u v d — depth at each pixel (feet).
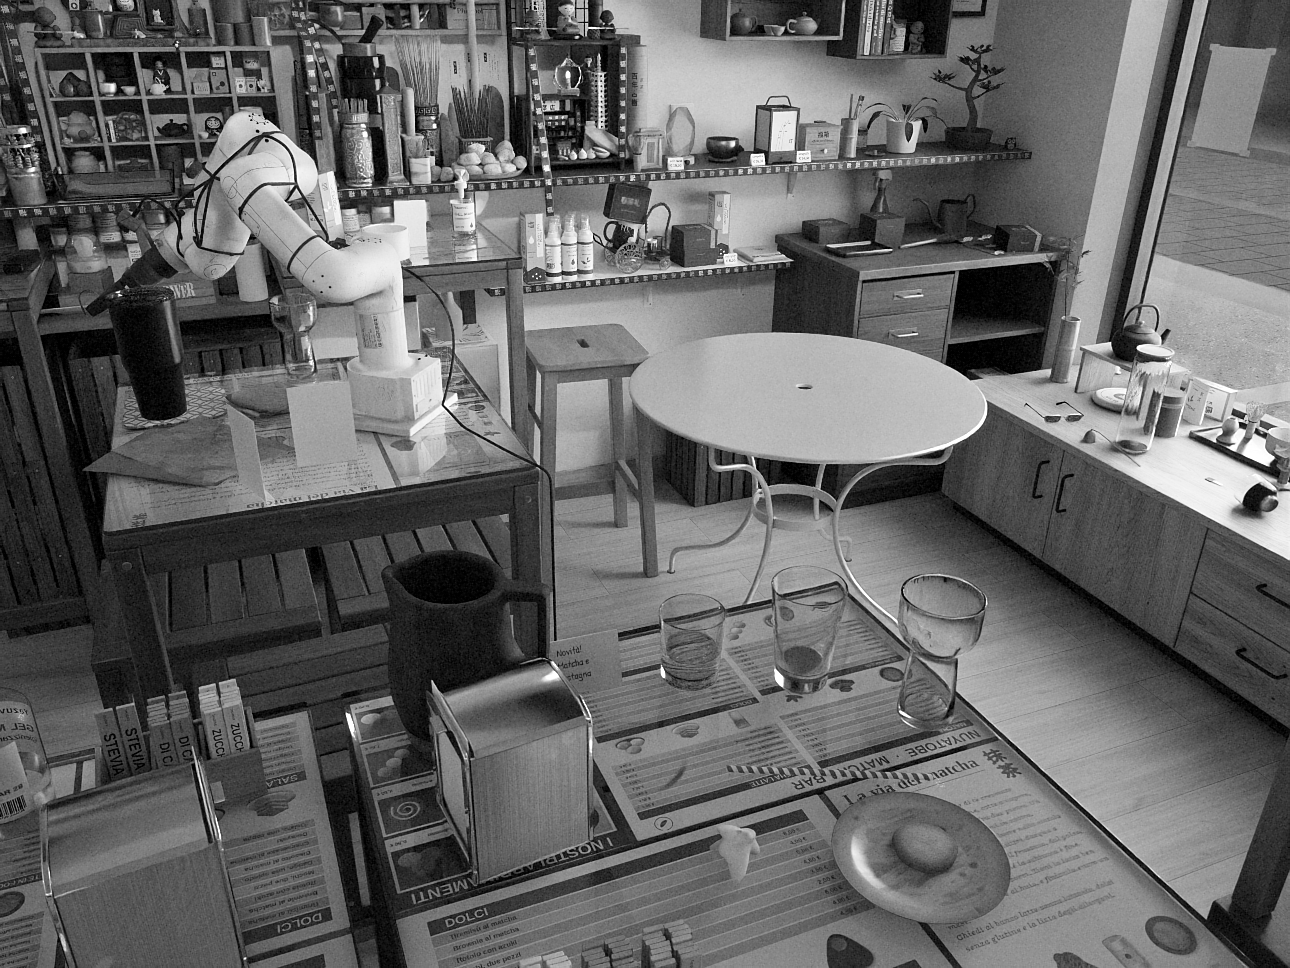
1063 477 10.360
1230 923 3.270
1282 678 8.507
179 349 5.683
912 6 11.918
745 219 12.248
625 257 11.865
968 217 12.848
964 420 8.702
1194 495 9.323
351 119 9.284
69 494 8.604
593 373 10.025
